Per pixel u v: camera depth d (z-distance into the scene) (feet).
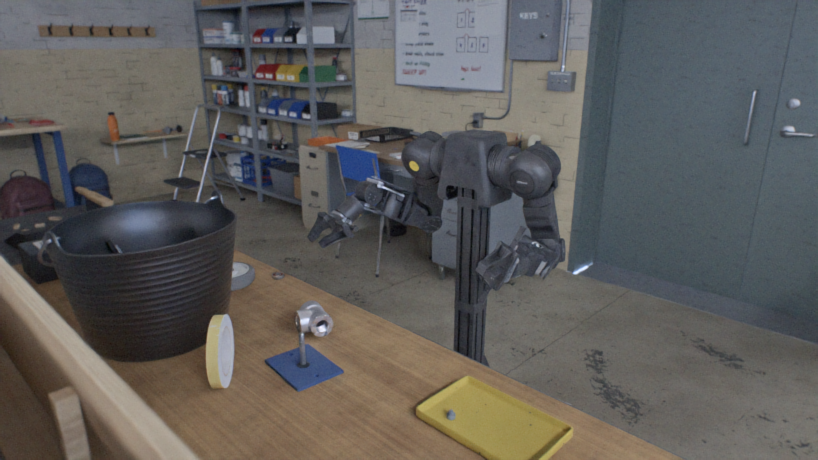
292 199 16.658
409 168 4.808
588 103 11.209
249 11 18.670
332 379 3.203
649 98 11.239
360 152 11.752
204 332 3.502
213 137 16.891
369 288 11.580
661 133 11.229
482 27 12.458
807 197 9.767
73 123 16.494
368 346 3.550
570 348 9.295
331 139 15.075
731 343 9.435
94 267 3.041
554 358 9.003
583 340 9.543
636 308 10.681
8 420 2.706
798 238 9.996
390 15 14.356
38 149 15.744
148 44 17.484
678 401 7.919
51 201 14.615
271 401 3.009
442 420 2.838
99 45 16.532
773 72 9.705
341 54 15.982
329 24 16.052
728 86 10.227
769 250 10.358
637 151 11.643
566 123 11.636
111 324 3.218
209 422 2.844
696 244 11.237
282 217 16.294
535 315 10.419
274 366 3.293
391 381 3.183
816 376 8.501
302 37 14.730
